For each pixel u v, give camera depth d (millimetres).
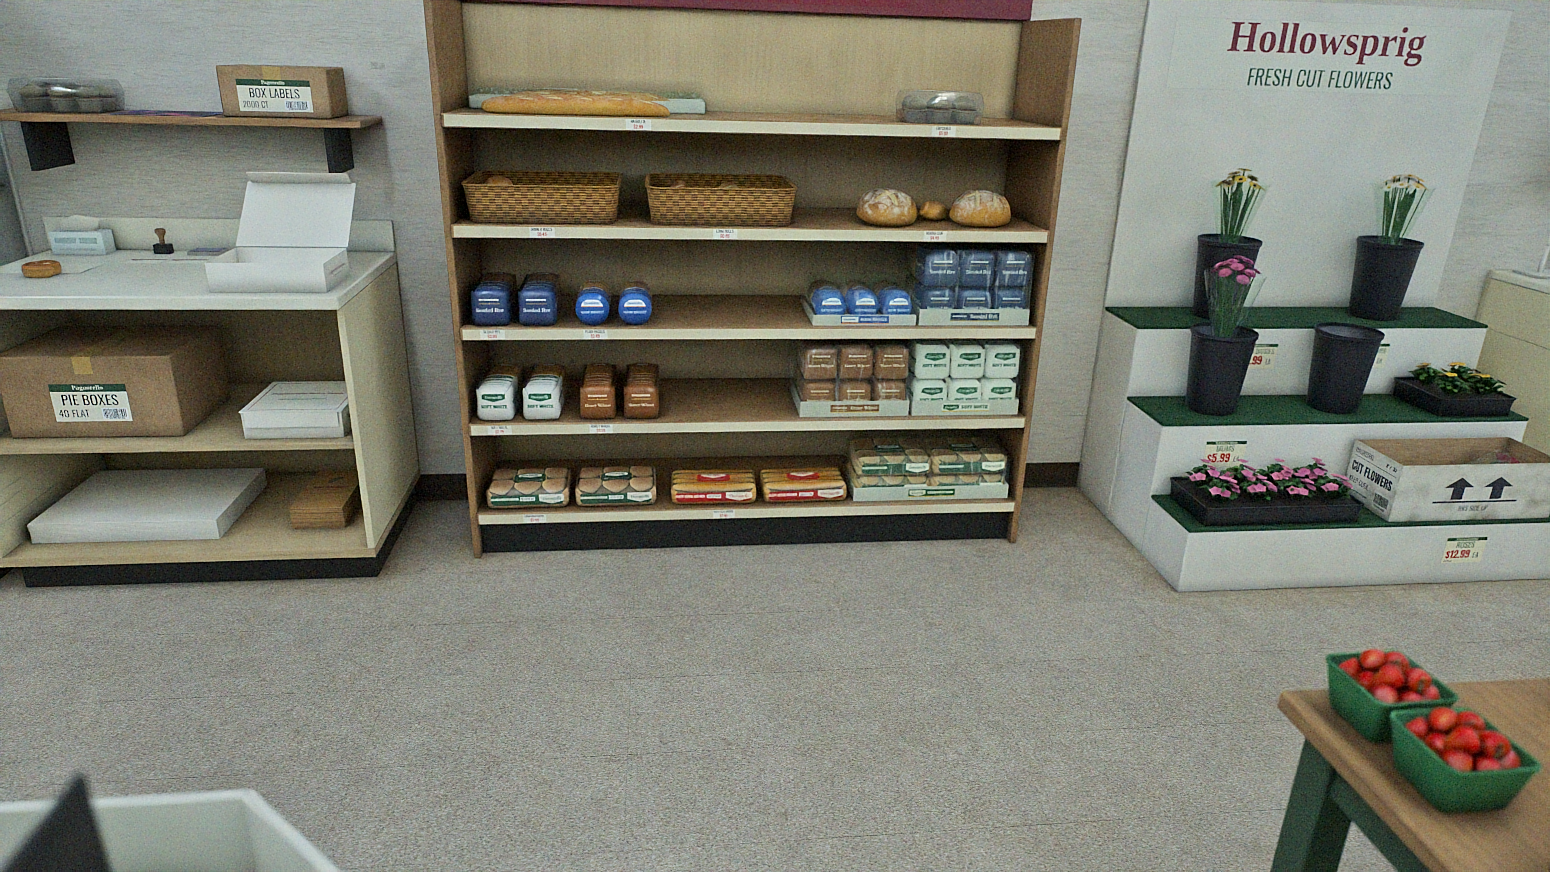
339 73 3012
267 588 3007
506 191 2851
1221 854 2110
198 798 1137
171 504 3081
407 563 3175
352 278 2889
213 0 2972
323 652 2703
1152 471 3295
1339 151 3522
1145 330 3387
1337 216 3608
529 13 3064
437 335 3406
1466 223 3703
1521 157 3636
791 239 2952
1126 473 3480
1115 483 3565
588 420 3115
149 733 2371
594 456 3607
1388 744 1290
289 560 3035
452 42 2891
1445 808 1165
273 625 2820
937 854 2086
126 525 2968
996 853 2093
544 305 2969
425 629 2823
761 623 2905
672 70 3171
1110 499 3611
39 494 3041
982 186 3420
